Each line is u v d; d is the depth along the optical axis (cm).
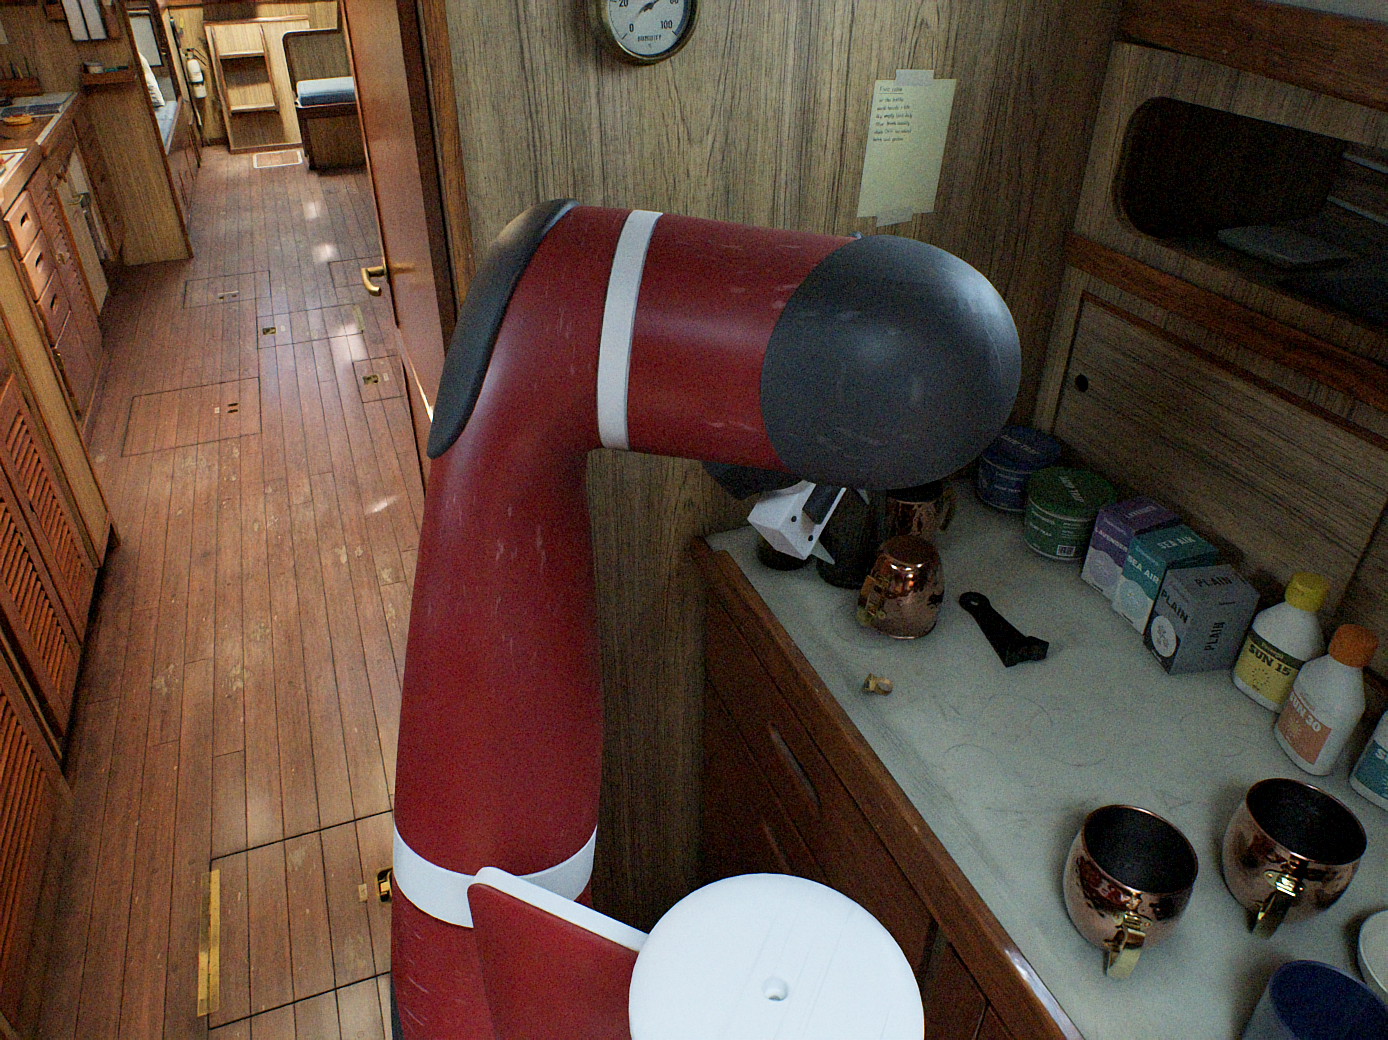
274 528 286.9
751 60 100.3
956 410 37.1
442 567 42.6
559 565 43.8
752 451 40.3
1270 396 104.0
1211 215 133.1
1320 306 97.0
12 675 183.4
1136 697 104.0
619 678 138.9
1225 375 108.8
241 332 411.0
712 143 103.4
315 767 209.7
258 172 635.5
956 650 110.7
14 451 207.7
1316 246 122.9
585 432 40.8
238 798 202.8
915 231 117.8
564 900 35.1
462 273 100.5
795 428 38.2
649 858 162.6
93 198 425.9
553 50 93.2
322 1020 163.0
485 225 99.6
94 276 385.7
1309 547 103.2
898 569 108.6
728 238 39.2
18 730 177.0
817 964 27.5
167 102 610.9
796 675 104.3
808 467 39.9
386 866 188.5
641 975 27.6
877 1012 26.3
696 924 28.6
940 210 117.5
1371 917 77.8
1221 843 88.3
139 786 205.7
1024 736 99.6
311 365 382.0
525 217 40.6
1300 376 99.6
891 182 113.2
